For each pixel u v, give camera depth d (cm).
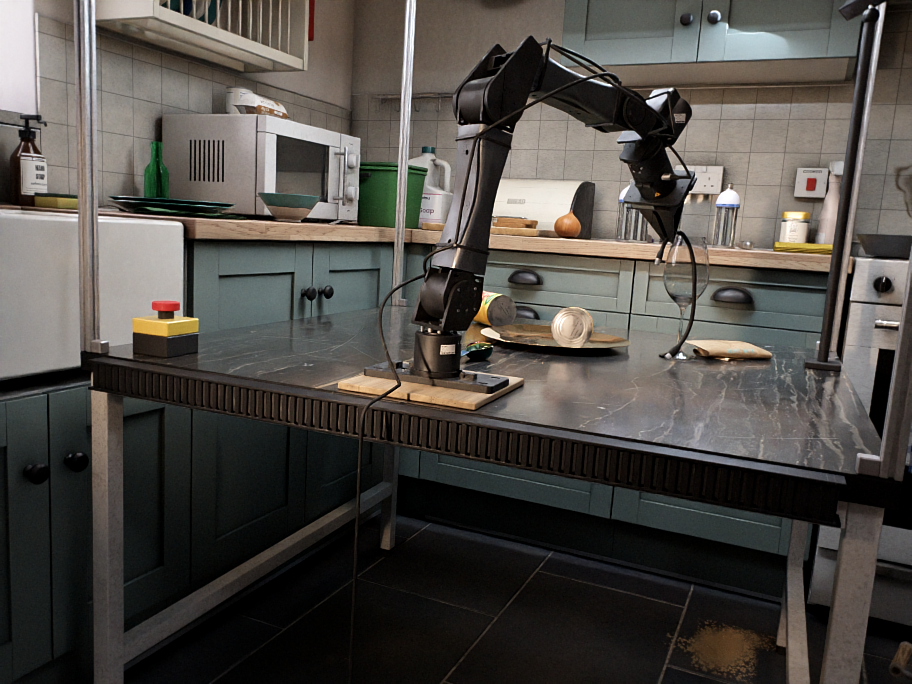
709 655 174.0
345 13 288.9
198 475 158.5
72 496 131.0
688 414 97.9
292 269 179.2
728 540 199.7
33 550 125.4
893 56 222.6
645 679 163.1
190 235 147.2
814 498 75.1
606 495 212.0
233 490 170.5
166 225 141.1
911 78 221.4
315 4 271.8
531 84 101.8
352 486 216.3
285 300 179.4
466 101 101.5
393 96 285.8
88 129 110.2
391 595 192.7
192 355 117.4
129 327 136.2
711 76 232.8
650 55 220.4
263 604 184.5
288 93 262.7
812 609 199.6
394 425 92.5
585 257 206.7
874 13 132.5
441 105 282.6
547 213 236.5
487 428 87.8
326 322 164.4
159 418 147.9
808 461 79.7
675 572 213.0
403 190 202.0
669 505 205.4
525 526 230.4
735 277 191.5
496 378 103.5
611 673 164.5
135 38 201.9
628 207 130.2
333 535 222.6
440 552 219.9
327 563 208.5
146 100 208.6
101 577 120.9
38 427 123.5
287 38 223.7
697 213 249.7
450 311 100.0
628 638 179.2
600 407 98.8
